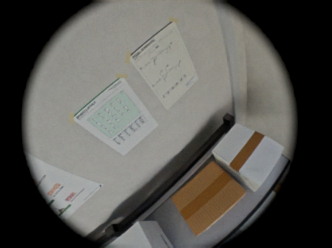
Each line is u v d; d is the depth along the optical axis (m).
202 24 0.449
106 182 0.572
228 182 0.497
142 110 0.493
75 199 0.516
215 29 0.492
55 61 0.279
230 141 0.549
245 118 1.148
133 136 0.530
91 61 0.328
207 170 0.571
